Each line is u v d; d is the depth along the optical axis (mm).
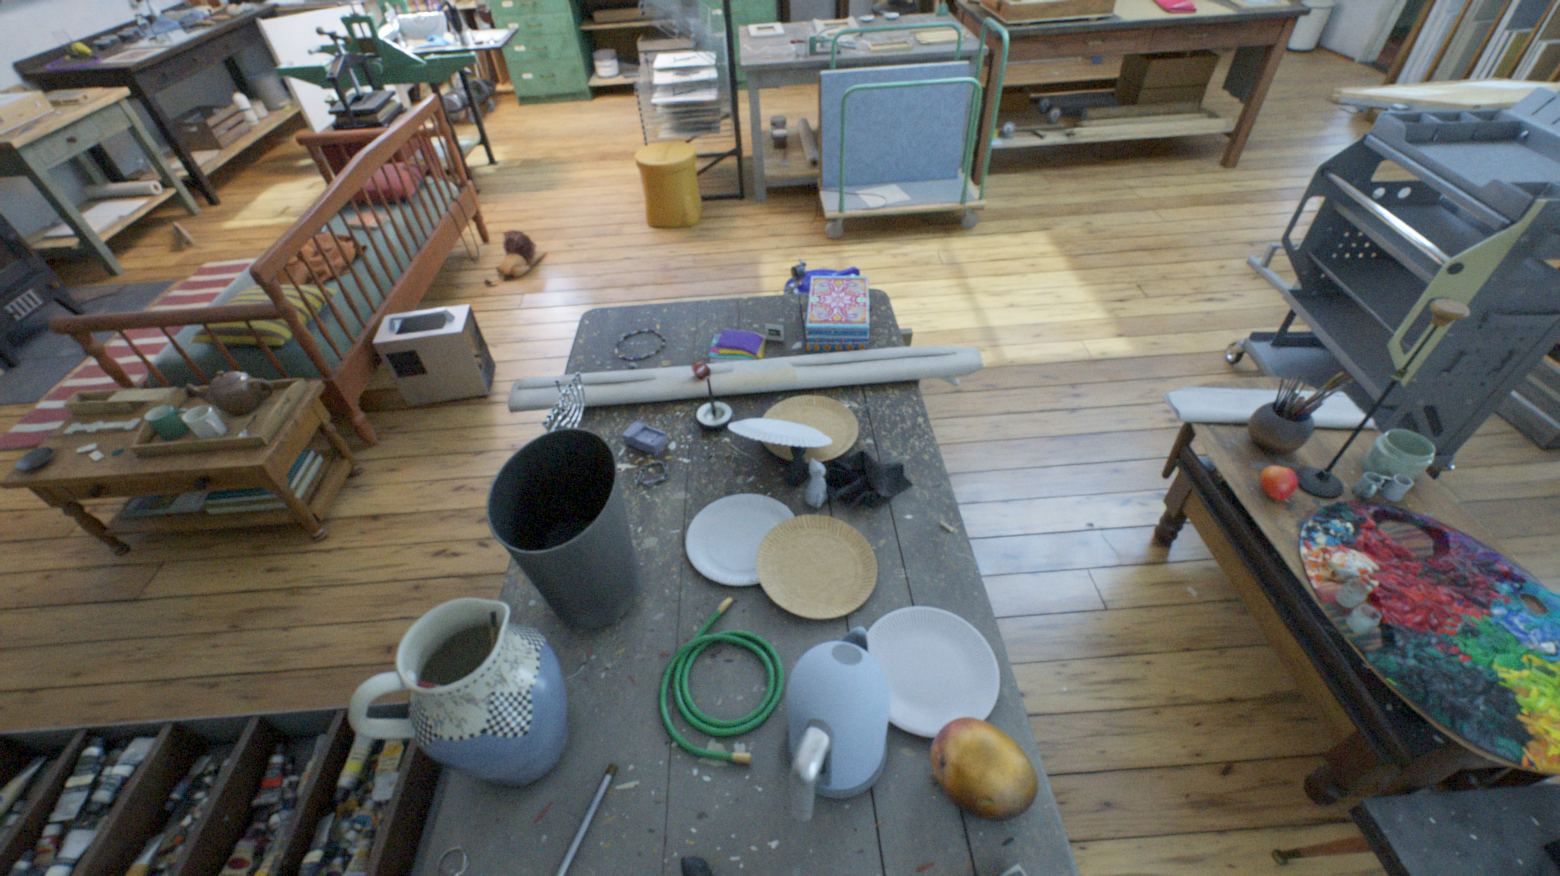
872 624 1187
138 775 994
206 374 2503
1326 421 1771
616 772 1024
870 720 857
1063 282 3387
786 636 1178
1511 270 1779
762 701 1083
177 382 2508
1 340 3213
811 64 3694
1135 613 2018
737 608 1223
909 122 3747
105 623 2167
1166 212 3885
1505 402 2521
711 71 4082
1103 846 1579
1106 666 1901
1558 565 2069
